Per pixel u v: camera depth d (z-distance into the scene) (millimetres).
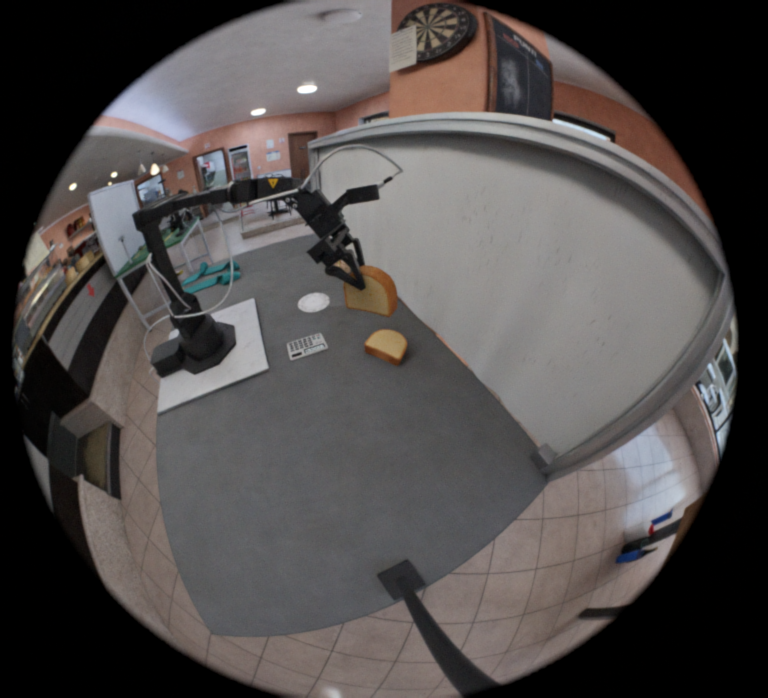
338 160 736
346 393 507
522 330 380
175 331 627
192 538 248
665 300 119
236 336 610
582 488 849
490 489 355
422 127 306
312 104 3615
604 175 131
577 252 232
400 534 309
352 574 256
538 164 211
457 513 330
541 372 364
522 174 244
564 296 281
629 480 758
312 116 4448
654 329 147
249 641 286
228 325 630
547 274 292
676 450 674
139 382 1301
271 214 3854
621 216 140
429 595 602
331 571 258
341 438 434
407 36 190
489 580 614
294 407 478
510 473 372
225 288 826
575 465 278
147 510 674
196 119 2068
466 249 433
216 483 342
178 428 410
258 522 305
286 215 3826
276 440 422
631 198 111
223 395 486
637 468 791
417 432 445
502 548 725
